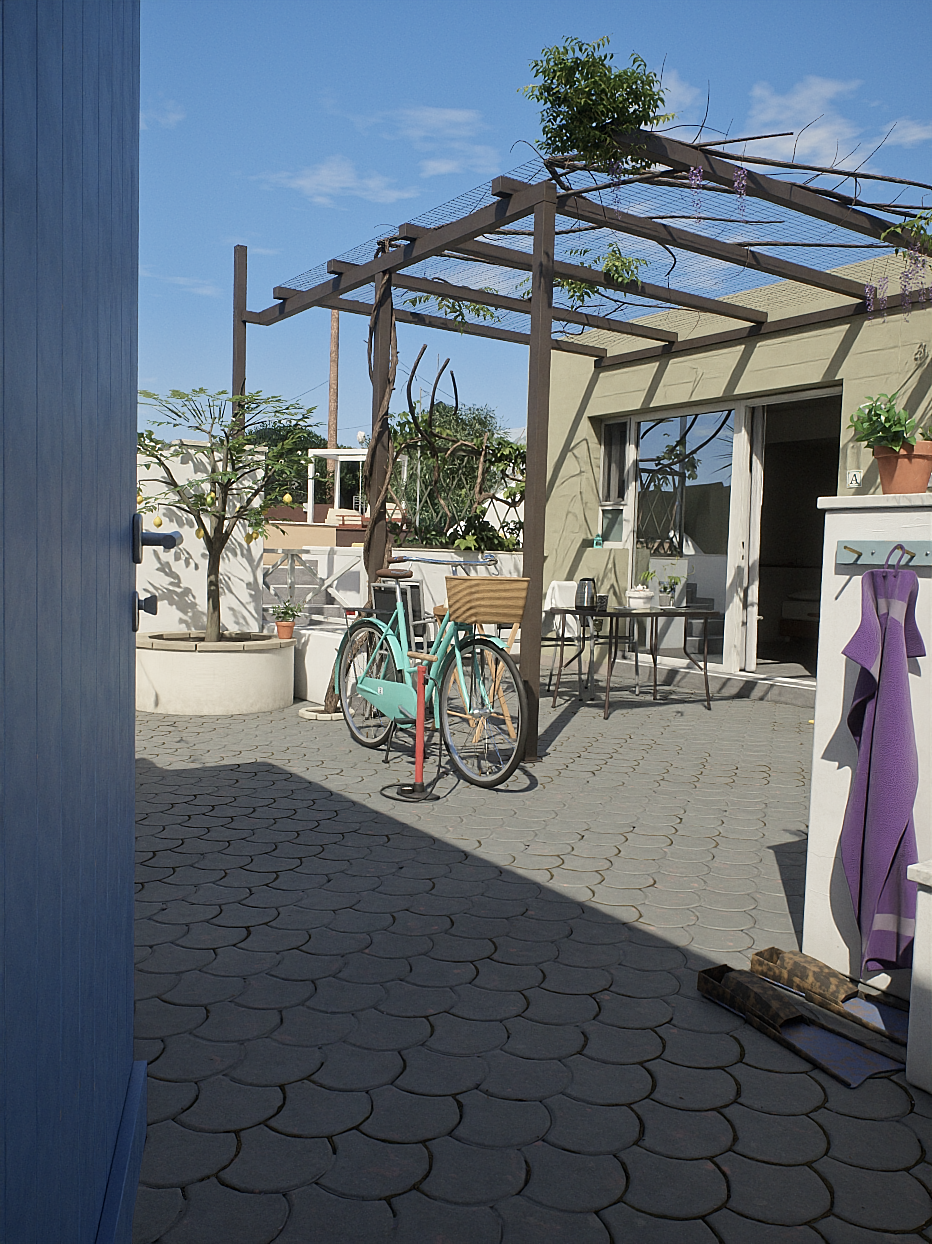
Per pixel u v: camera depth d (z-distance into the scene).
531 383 5.073
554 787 4.622
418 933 2.782
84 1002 0.973
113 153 1.103
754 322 7.738
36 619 0.720
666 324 8.617
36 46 0.693
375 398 6.372
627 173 4.797
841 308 7.173
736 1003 2.327
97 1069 1.074
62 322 0.805
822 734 2.605
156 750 5.208
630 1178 1.701
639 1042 2.185
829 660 2.585
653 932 2.839
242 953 2.606
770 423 11.488
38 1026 0.744
